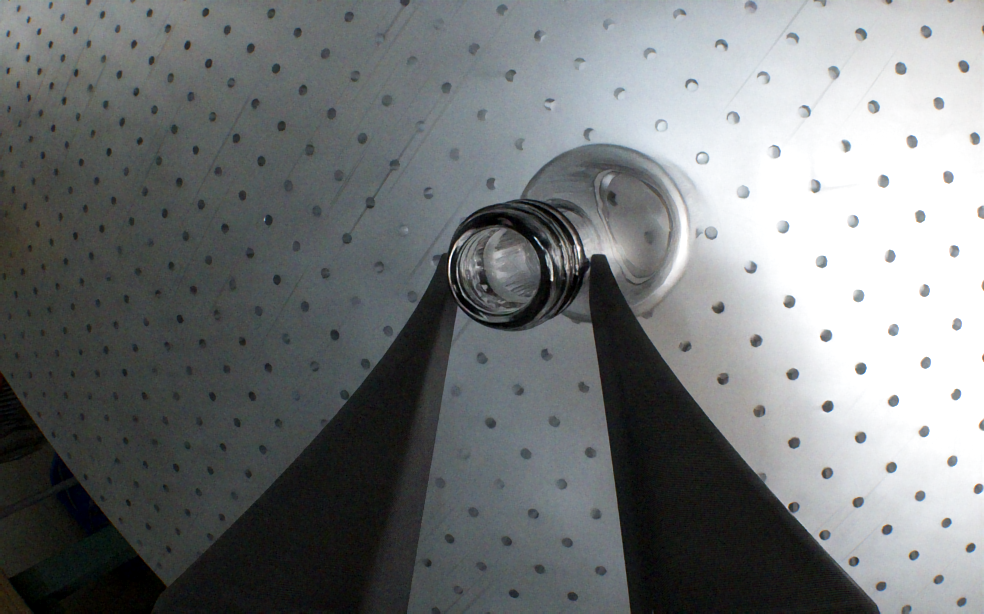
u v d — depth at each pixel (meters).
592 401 0.370
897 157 0.297
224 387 0.453
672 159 0.336
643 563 0.090
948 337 0.300
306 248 0.413
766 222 0.325
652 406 0.111
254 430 0.450
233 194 0.426
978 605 0.309
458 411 0.397
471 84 0.363
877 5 0.286
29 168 0.499
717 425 0.349
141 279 0.466
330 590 0.076
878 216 0.305
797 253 0.322
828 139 0.308
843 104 0.302
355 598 0.076
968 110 0.279
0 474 1.493
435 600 0.425
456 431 0.399
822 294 0.321
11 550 1.356
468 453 0.408
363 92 0.385
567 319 0.367
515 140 0.361
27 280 0.519
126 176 0.457
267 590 0.075
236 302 0.438
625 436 0.112
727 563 0.078
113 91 0.451
